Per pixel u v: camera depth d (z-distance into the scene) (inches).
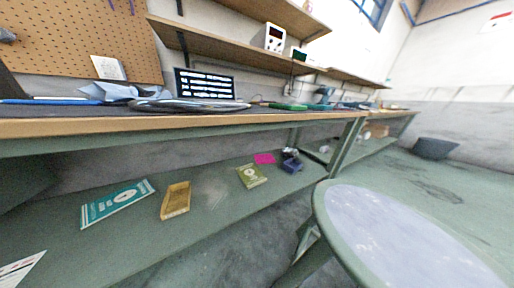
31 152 6.45
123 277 12.88
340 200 11.14
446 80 60.09
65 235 16.11
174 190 24.28
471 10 53.06
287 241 21.47
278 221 24.93
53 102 9.46
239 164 35.80
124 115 7.06
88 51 18.02
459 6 55.32
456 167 52.98
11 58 15.39
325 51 42.85
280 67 31.11
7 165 15.16
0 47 14.78
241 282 16.38
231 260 18.54
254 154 42.82
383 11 53.34
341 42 44.96
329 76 49.11
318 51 41.24
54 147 6.78
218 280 16.44
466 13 54.08
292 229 23.52
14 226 16.81
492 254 21.24
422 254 7.38
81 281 12.32
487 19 50.38
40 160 18.22
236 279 16.63
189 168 32.45
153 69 22.31
